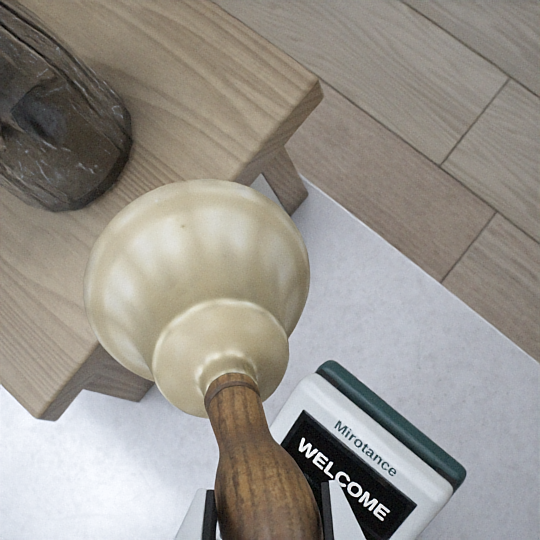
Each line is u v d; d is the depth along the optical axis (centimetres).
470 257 158.8
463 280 158.3
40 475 69.0
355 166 165.2
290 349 67.5
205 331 30.4
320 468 42.8
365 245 68.0
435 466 42.0
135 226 33.5
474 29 166.2
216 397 28.8
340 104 167.8
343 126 167.0
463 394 64.8
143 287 32.6
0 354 53.6
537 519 62.3
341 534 22.2
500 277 157.3
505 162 160.7
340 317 67.3
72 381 53.2
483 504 63.1
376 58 168.3
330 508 23.4
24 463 69.4
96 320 34.9
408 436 42.4
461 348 65.4
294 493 24.0
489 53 164.9
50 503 68.4
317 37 171.1
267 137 53.3
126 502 67.5
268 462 24.9
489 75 164.1
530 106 161.8
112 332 34.8
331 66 169.5
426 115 164.7
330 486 24.2
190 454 67.3
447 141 163.2
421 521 41.0
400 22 168.8
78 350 52.8
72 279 53.7
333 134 167.0
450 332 65.8
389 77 167.2
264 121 53.4
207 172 53.4
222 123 53.9
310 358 67.2
